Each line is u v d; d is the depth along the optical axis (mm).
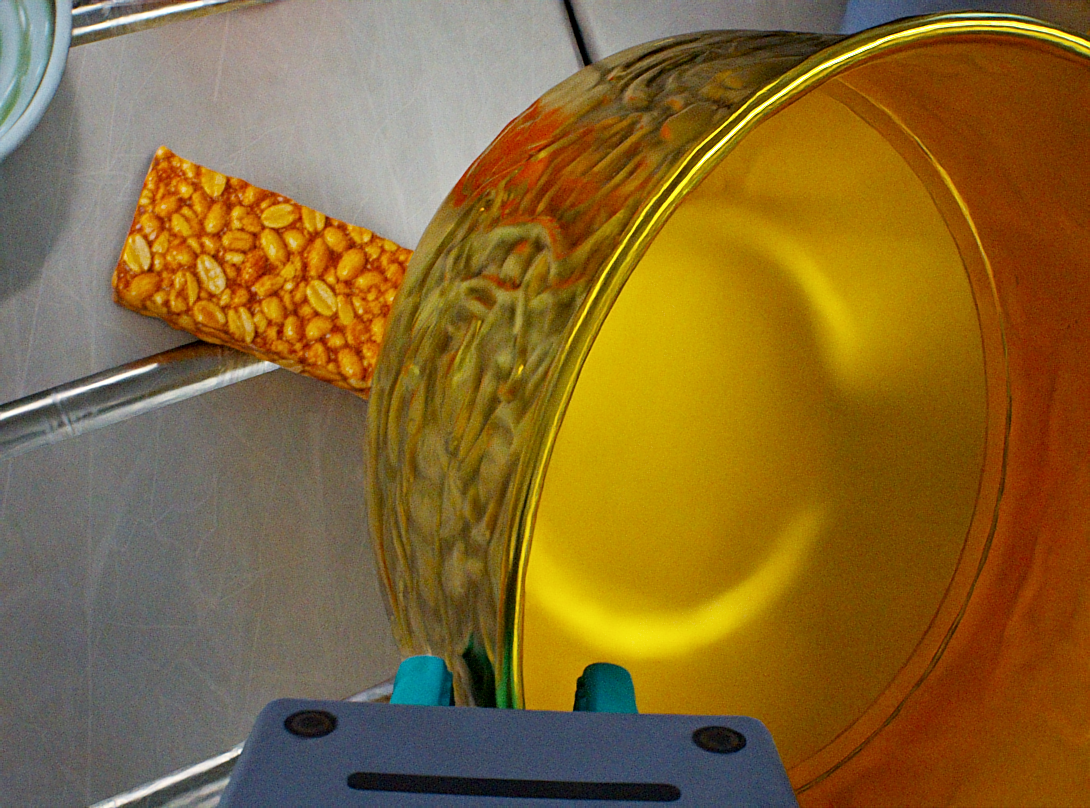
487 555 148
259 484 345
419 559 176
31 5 325
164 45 354
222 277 334
